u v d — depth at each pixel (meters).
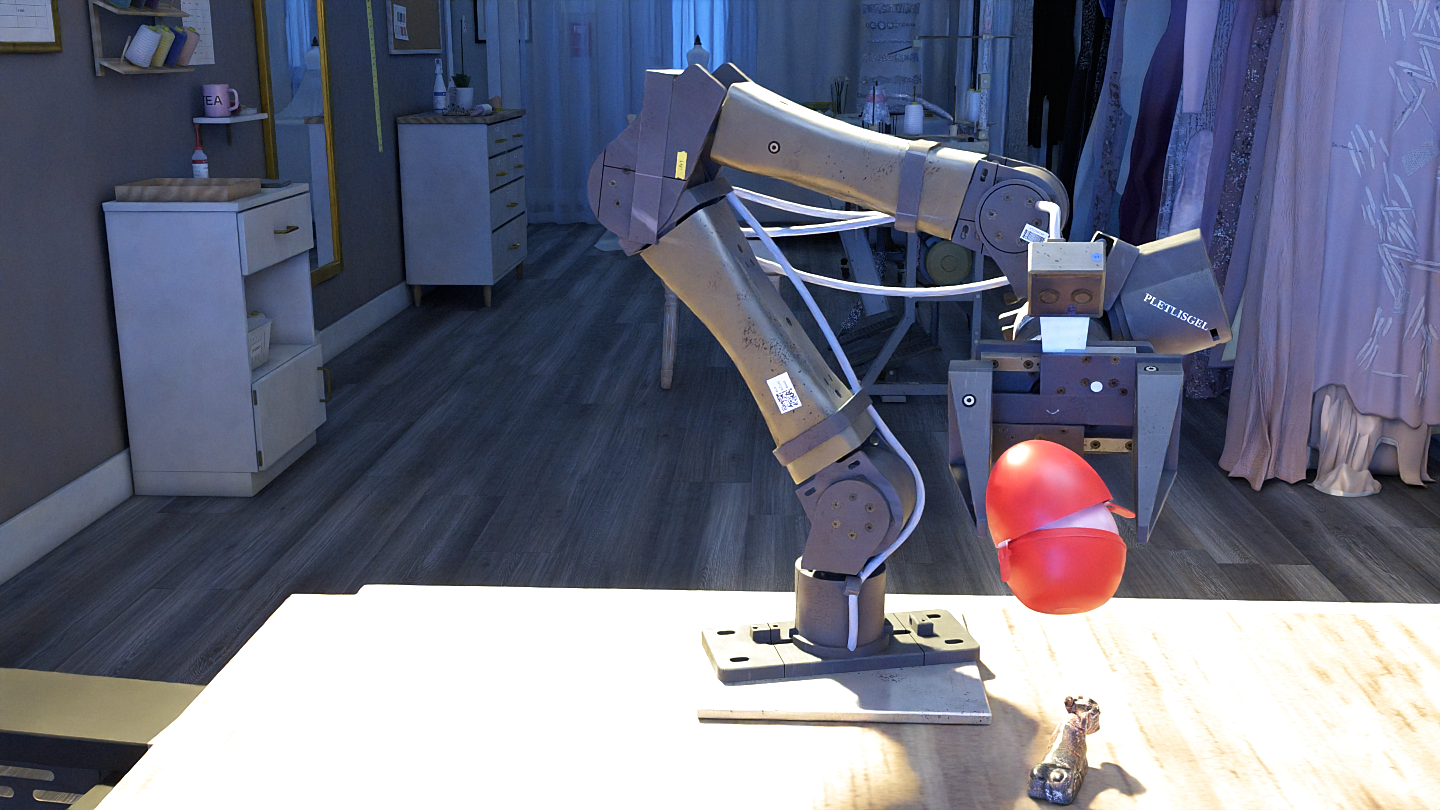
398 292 6.533
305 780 0.858
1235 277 4.456
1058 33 7.376
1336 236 3.801
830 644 0.985
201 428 3.831
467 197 6.542
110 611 3.088
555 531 3.588
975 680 0.970
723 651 0.993
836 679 0.972
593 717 0.937
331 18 5.582
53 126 3.480
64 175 3.535
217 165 4.482
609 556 3.411
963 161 0.885
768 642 1.012
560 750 0.893
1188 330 0.865
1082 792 0.841
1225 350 4.177
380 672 1.006
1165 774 0.861
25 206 3.356
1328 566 3.329
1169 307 0.864
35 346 3.407
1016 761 0.878
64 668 2.804
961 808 0.824
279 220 3.947
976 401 0.807
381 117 6.281
